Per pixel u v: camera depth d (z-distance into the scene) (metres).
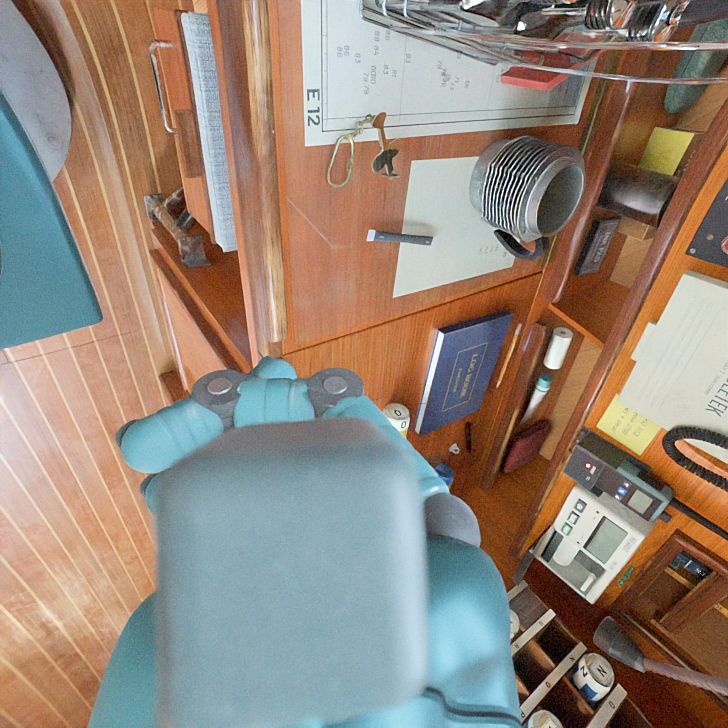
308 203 0.434
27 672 1.760
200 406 0.126
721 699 0.736
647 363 0.596
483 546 1.008
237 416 0.128
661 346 0.575
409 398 0.728
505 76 0.477
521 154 0.482
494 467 1.060
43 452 1.302
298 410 0.128
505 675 0.093
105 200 1.057
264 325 0.477
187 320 0.908
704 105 0.721
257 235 0.411
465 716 0.086
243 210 0.422
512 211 0.494
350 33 0.372
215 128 0.666
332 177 0.435
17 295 0.364
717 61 0.646
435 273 0.598
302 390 0.130
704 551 0.653
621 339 0.631
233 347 0.708
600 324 0.778
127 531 1.658
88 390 1.282
